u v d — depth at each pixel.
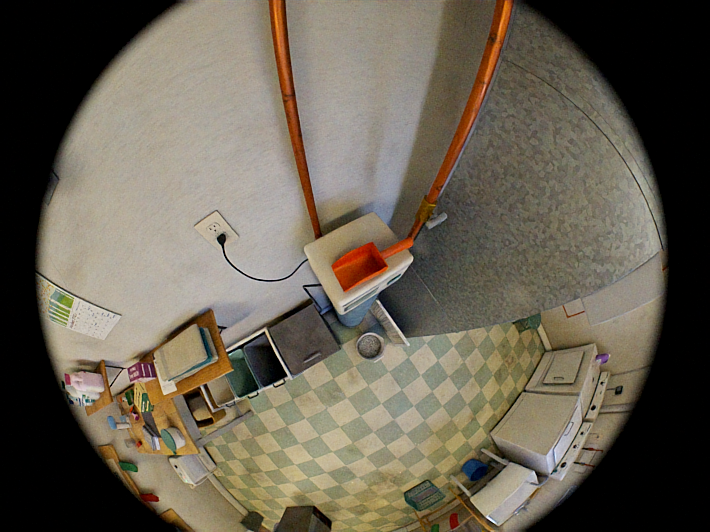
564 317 1.076
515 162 0.230
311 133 0.301
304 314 1.039
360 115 0.313
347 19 0.097
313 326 1.012
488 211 0.364
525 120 0.152
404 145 0.466
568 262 0.195
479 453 0.932
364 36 0.138
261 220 0.422
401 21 0.107
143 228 0.194
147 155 0.119
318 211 0.528
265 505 0.573
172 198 0.213
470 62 0.213
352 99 0.268
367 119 0.331
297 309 1.187
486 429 1.078
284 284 0.785
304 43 0.125
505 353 1.457
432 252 0.668
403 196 0.736
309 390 1.362
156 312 0.357
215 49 0.064
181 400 0.592
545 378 0.990
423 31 0.129
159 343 0.462
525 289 0.338
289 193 0.407
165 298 0.358
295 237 0.566
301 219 0.513
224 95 0.142
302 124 0.272
